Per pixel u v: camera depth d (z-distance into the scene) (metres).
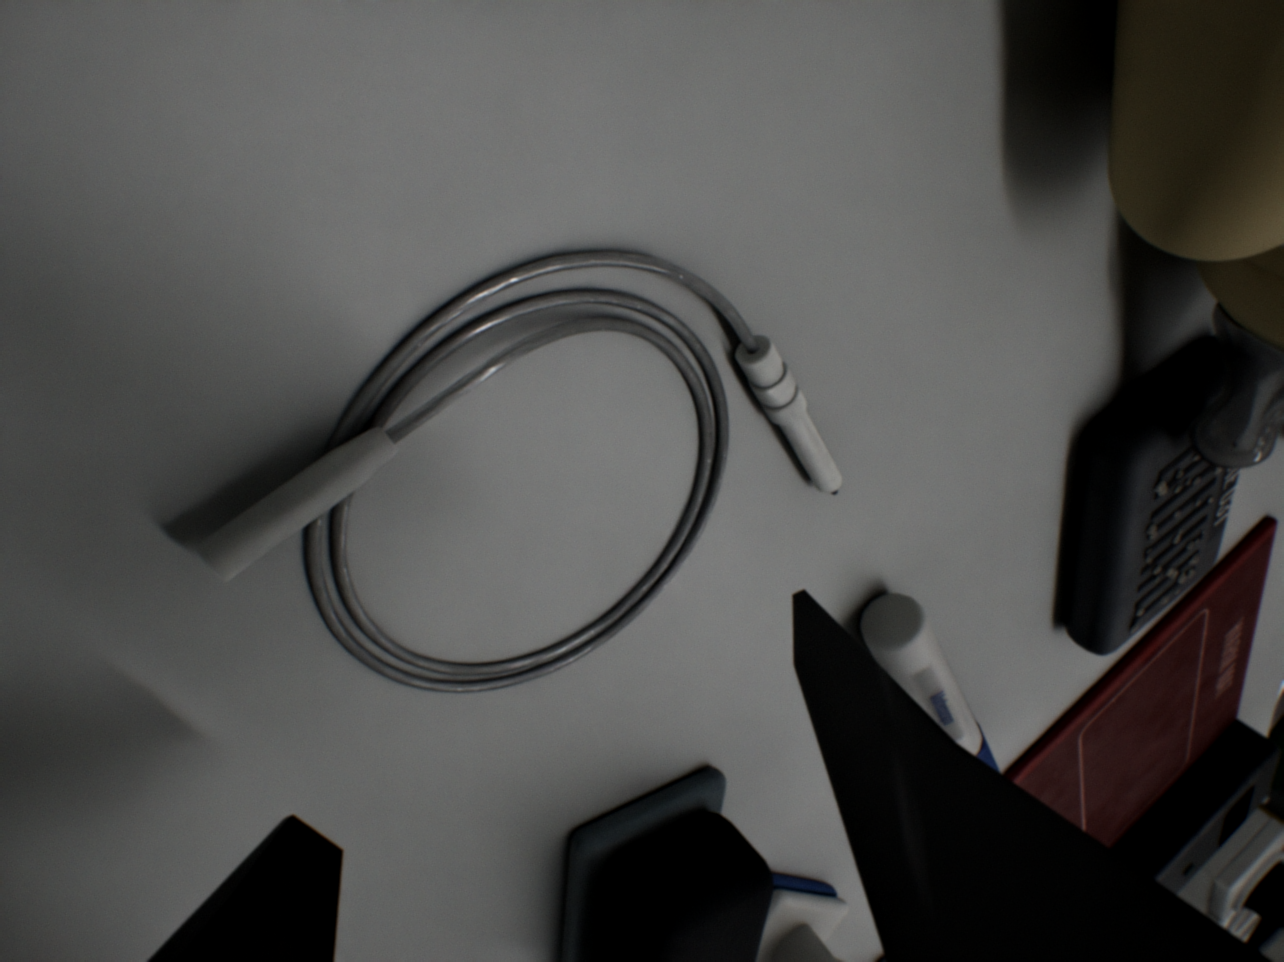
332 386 0.138
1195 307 0.277
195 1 0.107
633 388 0.171
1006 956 0.052
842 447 0.214
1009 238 0.212
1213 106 0.163
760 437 0.196
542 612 0.185
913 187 0.187
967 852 0.060
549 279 0.150
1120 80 0.181
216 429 0.131
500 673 0.186
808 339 0.190
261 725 0.160
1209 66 0.160
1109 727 0.404
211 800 0.161
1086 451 0.274
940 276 0.204
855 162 0.175
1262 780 0.516
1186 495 0.290
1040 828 0.059
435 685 0.176
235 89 0.113
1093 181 0.219
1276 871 0.590
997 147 0.195
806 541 0.223
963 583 0.278
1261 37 0.152
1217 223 0.176
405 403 0.146
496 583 0.174
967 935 0.054
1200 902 0.626
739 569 0.214
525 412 0.160
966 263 0.207
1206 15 0.156
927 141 0.183
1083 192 0.219
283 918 0.120
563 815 0.221
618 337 0.163
